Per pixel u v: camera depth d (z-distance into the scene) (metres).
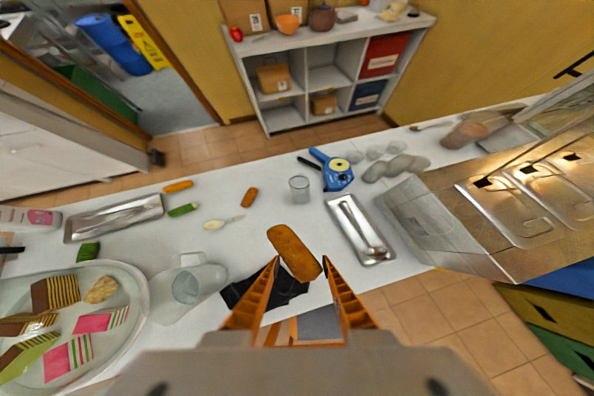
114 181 1.599
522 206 0.273
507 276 0.231
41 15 1.832
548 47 0.762
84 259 0.427
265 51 0.984
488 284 1.152
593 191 0.254
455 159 0.573
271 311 0.389
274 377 0.057
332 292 0.135
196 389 0.054
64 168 1.285
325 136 1.803
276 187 0.538
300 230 0.473
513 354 0.988
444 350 0.067
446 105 1.250
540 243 0.245
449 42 1.074
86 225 0.490
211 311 0.391
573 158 0.332
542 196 0.278
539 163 0.307
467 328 1.047
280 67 1.249
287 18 0.986
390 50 1.258
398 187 0.364
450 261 0.318
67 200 1.515
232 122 1.888
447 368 0.061
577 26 0.682
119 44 2.049
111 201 0.527
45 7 2.300
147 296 0.329
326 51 1.435
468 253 0.274
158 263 0.441
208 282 0.329
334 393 0.053
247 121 1.933
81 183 1.557
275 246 0.188
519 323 1.053
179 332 0.375
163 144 1.799
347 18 1.048
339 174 0.503
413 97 1.460
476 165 0.313
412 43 1.261
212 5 1.008
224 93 1.550
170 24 1.035
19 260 0.452
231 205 0.512
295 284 0.398
